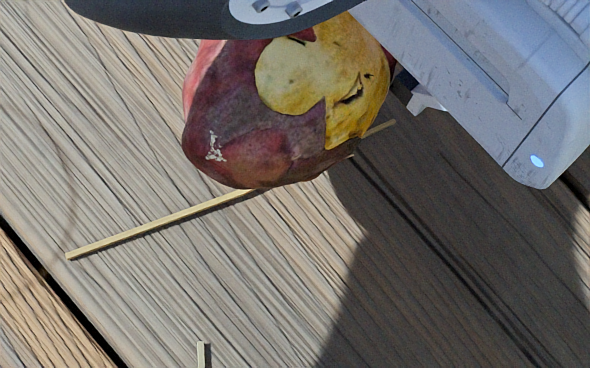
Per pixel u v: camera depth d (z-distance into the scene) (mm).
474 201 575
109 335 539
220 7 257
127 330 539
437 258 562
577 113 389
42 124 577
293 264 556
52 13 601
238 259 556
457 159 583
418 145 585
